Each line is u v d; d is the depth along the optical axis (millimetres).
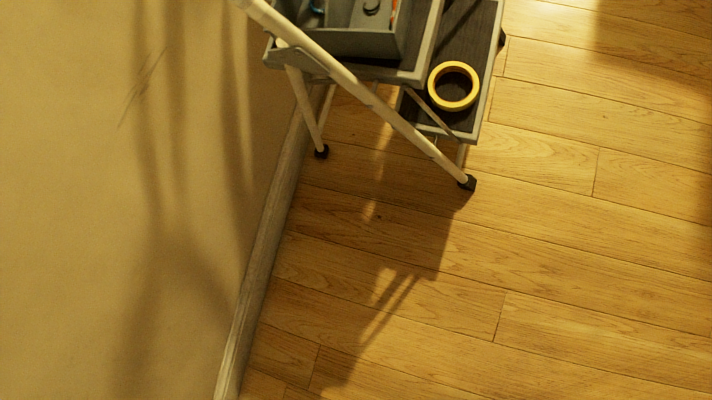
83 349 557
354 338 1000
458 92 793
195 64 667
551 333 877
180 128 674
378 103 615
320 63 502
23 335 452
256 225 991
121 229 597
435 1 600
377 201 1046
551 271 902
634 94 911
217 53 712
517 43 1016
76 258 524
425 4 602
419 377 943
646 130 890
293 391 1016
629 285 845
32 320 464
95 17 463
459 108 773
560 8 999
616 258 865
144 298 674
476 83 762
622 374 813
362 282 1019
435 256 983
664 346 795
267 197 1007
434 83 797
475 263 954
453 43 815
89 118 498
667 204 848
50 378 500
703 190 826
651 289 828
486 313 927
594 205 899
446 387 920
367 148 1078
